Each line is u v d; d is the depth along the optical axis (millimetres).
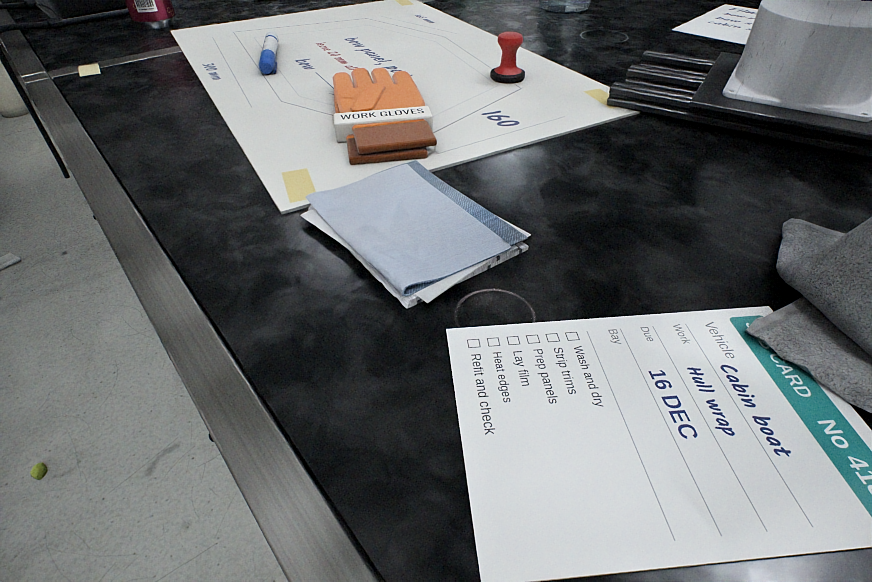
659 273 365
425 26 823
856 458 255
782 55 488
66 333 1470
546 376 295
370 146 474
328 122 553
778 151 501
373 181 440
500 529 231
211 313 339
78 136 540
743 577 217
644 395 285
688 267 370
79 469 1154
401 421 275
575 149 508
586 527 231
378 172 451
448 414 278
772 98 509
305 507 241
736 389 287
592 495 242
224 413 280
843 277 289
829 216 416
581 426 270
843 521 232
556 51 733
